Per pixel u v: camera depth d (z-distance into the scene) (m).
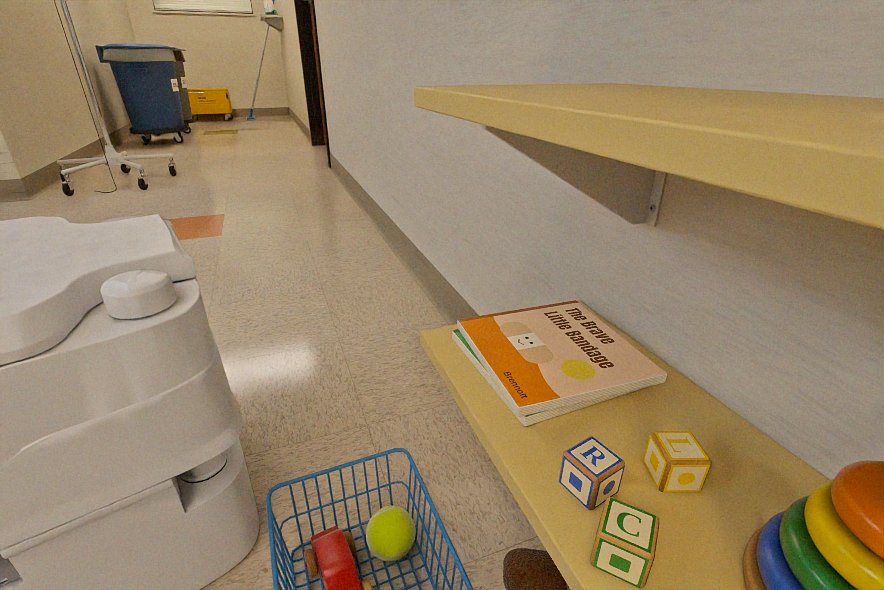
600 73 0.536
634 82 0.491
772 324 0.392
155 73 3.468
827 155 0.126
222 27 5.146
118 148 3.544
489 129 0.393
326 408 0.880
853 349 0.337
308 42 3.352
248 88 5.485
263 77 5.492
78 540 0.455
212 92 4.998
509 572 0.553
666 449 0.349
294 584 0.573
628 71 0.496
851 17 0.307
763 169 0.143
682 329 0.483
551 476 0.368
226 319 1.185
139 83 3.443
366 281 1.392
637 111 0.211
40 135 2.440
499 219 0.837
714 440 0.403
